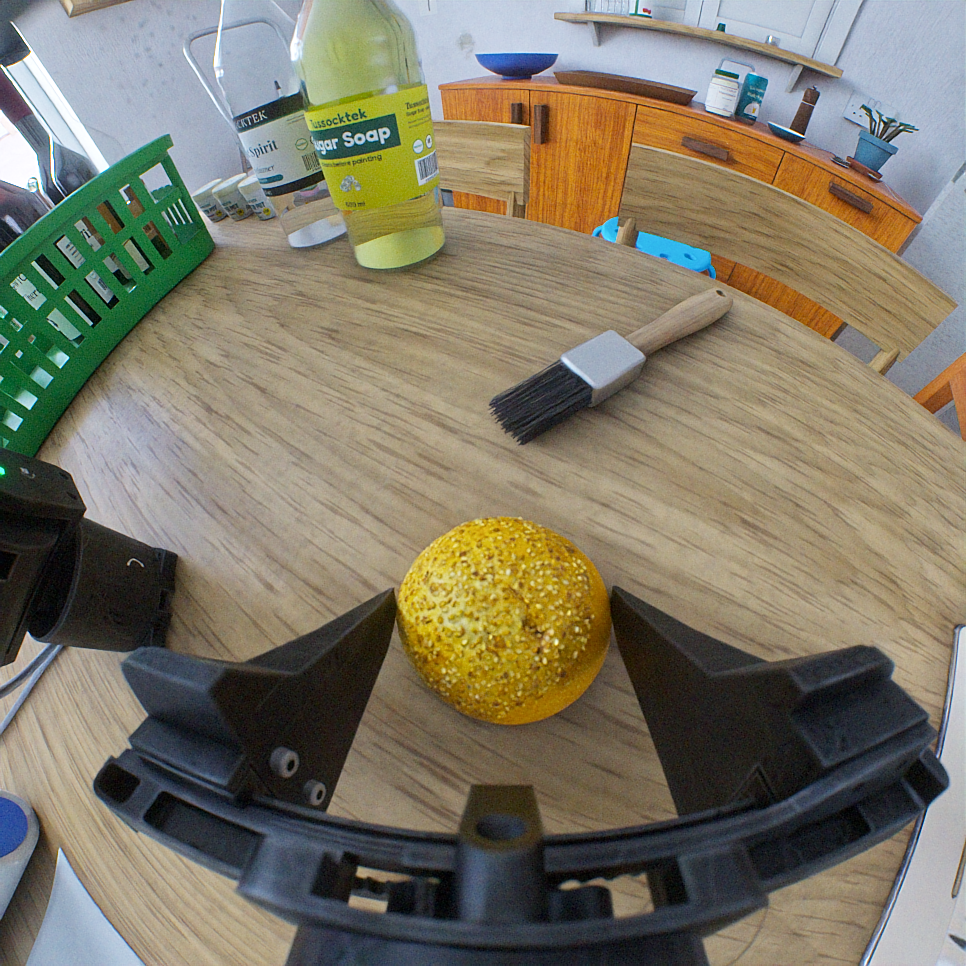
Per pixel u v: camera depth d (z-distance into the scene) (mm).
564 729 112
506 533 115
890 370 869
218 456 174
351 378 189
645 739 107
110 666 124
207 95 764
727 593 127
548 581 103
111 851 77
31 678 111
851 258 224
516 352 188
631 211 329
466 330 198
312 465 166
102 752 102
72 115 437
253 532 153
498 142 322
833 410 161
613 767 103
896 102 318
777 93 520
